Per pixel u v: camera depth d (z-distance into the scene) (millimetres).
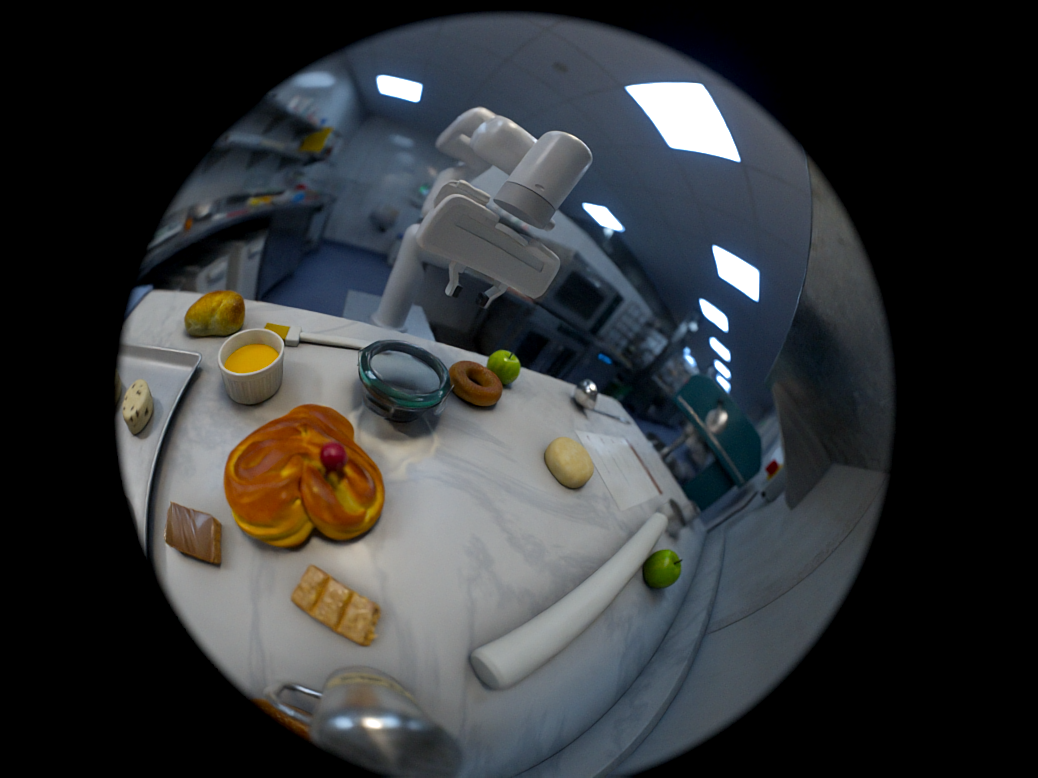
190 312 93
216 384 130
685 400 887
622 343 3483
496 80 614
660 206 1548
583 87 481
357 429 236
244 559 75
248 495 88
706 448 844
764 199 408
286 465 124
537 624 147
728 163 417
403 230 3334
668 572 253
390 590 141
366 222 2925
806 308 102
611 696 106
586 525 321
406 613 132
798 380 208
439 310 2129
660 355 4005
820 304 72
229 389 132
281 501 104
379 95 787
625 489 461
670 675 98
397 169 2413
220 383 136
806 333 126
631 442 698
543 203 205
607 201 2268
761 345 1985
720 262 1549
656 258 2948
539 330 1883
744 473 613
